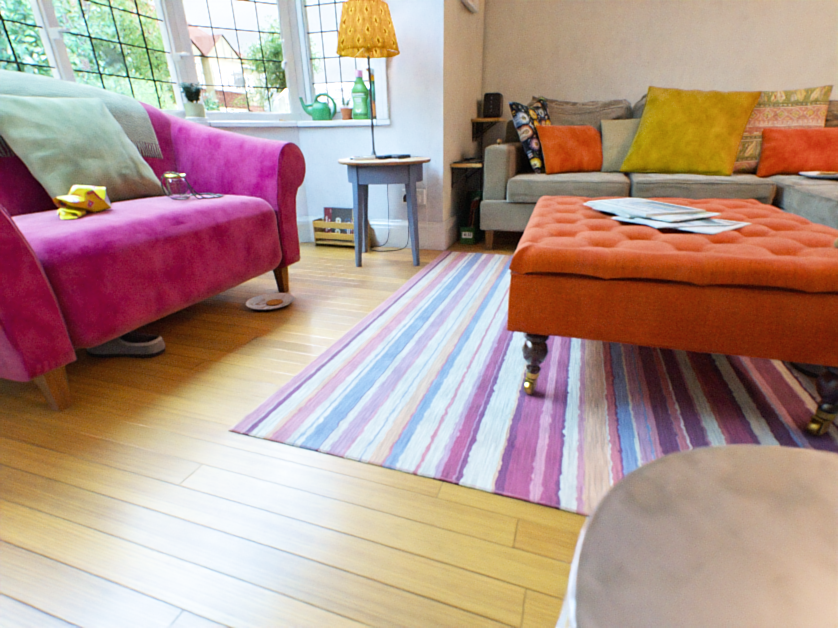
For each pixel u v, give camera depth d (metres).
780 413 1.119
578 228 1.224
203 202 1.577
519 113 2.585
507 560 0.750
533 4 2.964
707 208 1.498
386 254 2.669
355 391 1.240
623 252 0.984
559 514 0.838
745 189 2.130
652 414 1.121
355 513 0.847
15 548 0.797
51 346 1.094
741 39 2.696
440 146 2.531
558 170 2.588
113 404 1.211
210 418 1.141
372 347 1.495
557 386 1.247
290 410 1.159
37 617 0.683
